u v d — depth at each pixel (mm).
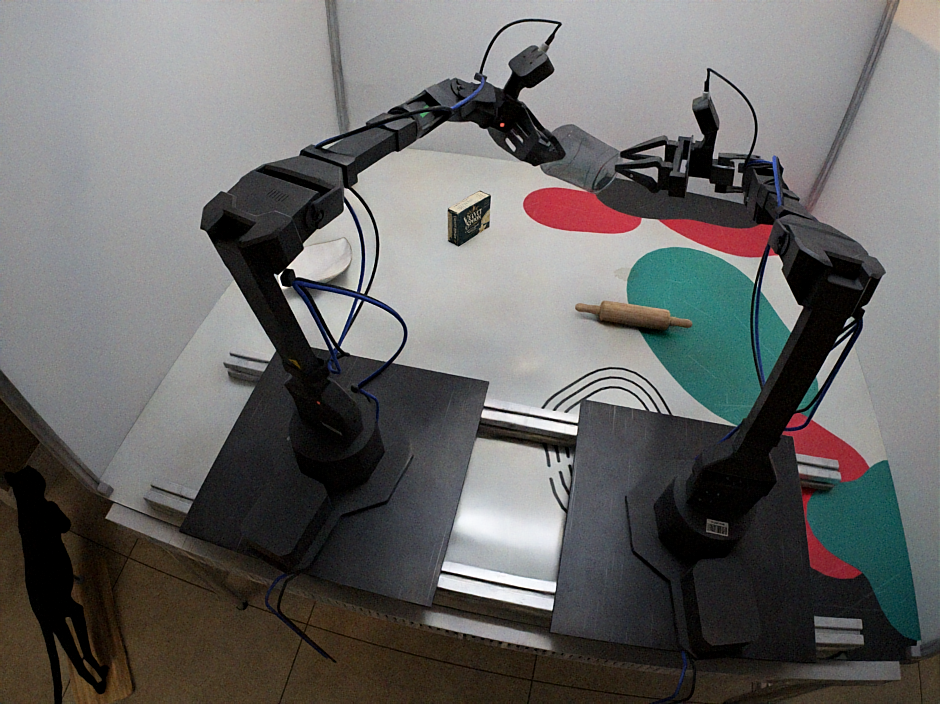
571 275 1148
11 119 502
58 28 525
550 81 1274
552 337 1026
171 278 906
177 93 800
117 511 754
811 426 896
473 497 803
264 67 1035
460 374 961
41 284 615
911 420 793
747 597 600
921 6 781
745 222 1326
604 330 1042
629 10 1094
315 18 1181
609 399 932
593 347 1012
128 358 826
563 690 1203
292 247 448
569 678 1223
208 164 940
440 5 1181
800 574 667
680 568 674
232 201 450
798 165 1257
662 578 674
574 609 648
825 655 625
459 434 823
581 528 724
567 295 1105
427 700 1183
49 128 566
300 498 685
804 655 589
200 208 948
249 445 796
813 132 1179
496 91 689
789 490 759
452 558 738
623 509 743
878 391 916
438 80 1335
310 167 489
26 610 1214
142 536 758
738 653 592
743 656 596
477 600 683
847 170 1133
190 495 739
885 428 870
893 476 814
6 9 438
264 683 1183
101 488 756
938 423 716
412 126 576
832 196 1208
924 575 661
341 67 1353
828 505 788
